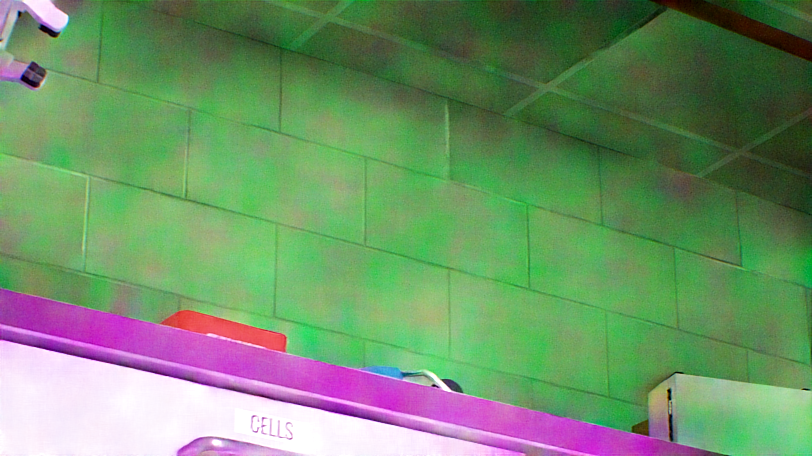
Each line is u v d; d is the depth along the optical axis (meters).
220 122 4.700
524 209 5.101
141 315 4.441
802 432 2.094
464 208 5.001
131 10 4.664
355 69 4.954
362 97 4.939
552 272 5.087
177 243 4.543
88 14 4.599
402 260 4.855
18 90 4.445
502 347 4.933
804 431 2.095
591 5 4.670
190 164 4.623
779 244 5.548
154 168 4.570
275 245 4.679
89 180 4.473
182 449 1.497
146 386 1.506
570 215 5.175
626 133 5.241
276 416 1.557
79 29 4.574
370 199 4.859
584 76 4.974
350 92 4.925
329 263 4.742
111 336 1.487
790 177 5.452
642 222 5.299
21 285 4.309
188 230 4.569
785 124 5.179
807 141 5.261
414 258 4.875
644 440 1.722
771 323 5.440
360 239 4.809
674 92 5.039
